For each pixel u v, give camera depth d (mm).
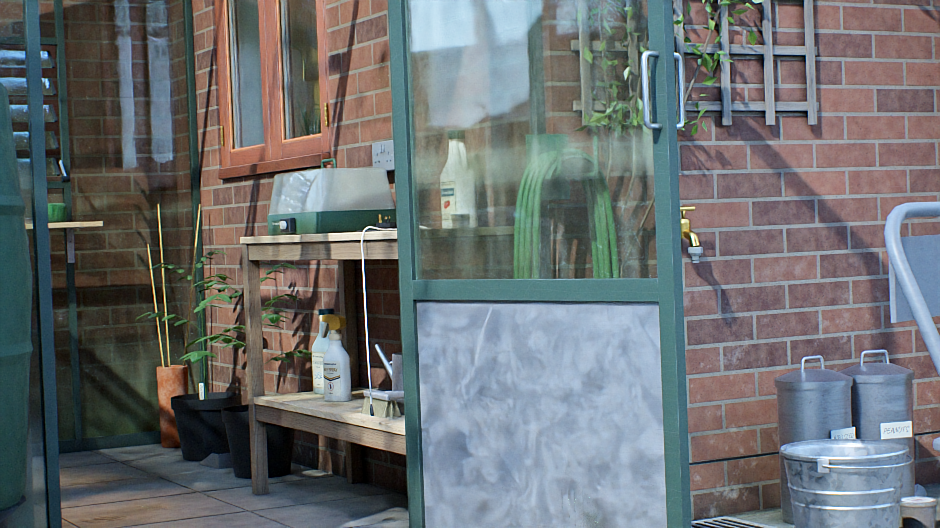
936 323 4495
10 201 2765
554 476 3337
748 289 4172
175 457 5676
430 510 3636
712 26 4050
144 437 6057
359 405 4399
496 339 3449
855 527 3407
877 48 4388
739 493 4157
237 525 4278
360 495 4693
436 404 3604
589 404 3254
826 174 4300
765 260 4199
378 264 4786
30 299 2845
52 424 3326
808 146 4270
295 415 4487
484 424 3489
